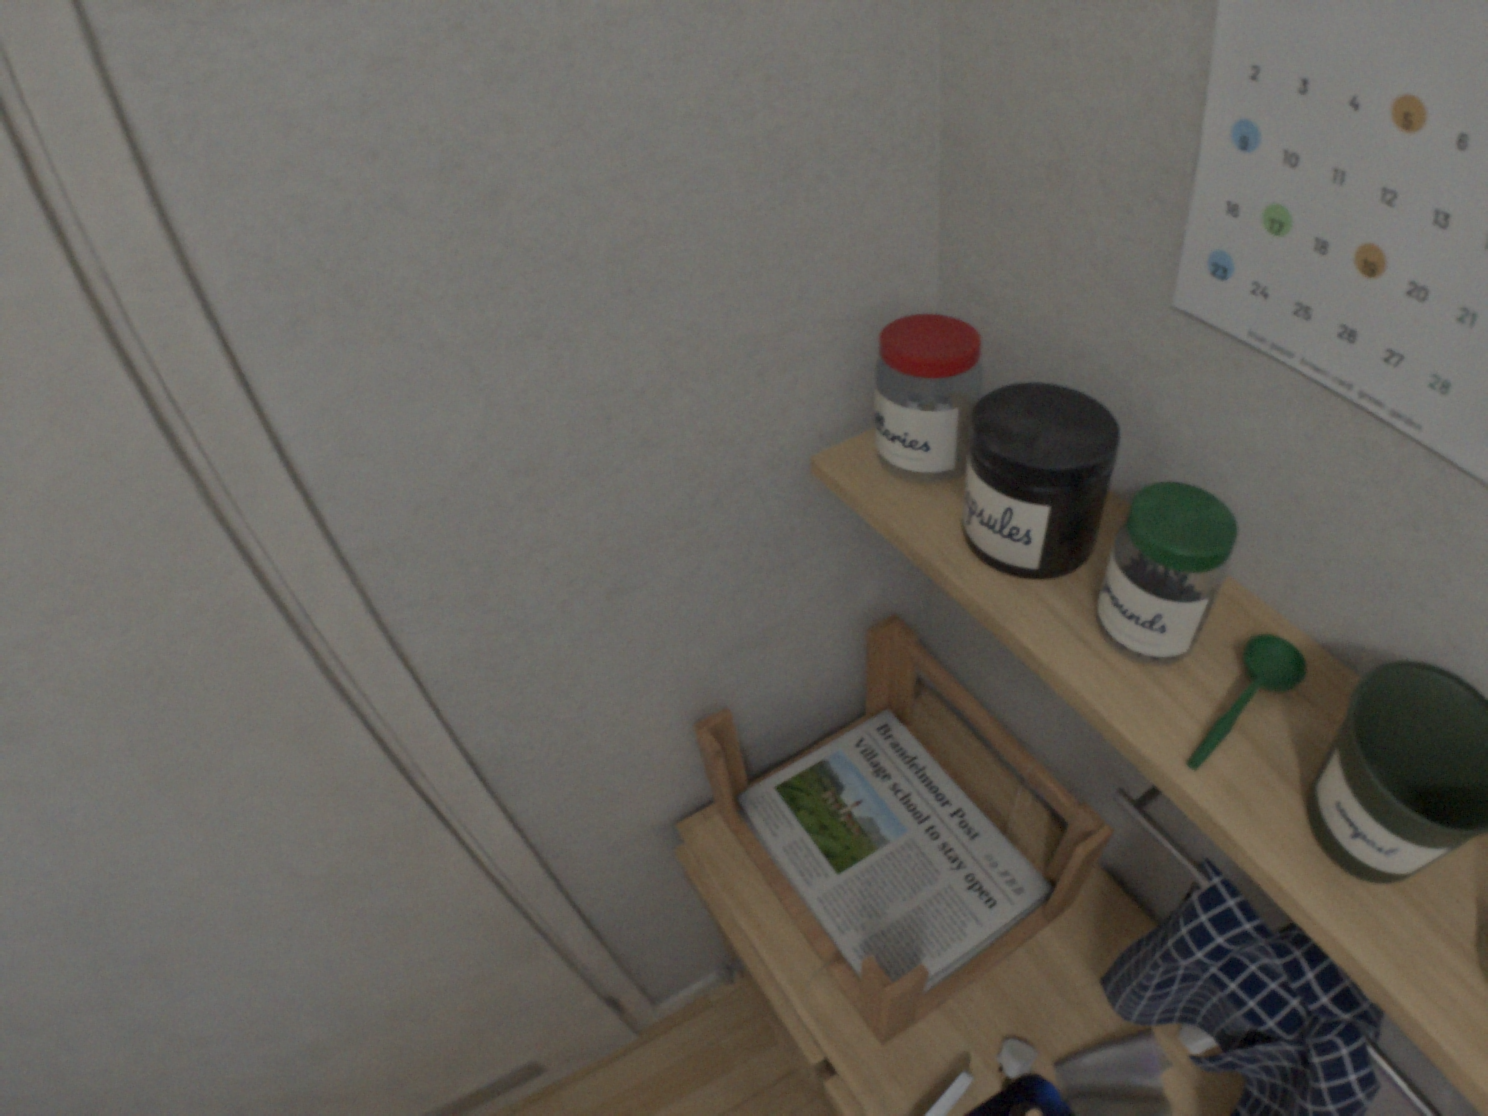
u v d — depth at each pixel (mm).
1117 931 831
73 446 398
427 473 582
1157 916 847
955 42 558
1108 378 602
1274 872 404
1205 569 454
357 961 843
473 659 713
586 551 710
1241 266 443
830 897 873
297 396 493
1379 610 455
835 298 686
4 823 494
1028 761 804
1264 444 494
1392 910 369
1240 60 369
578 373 602
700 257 595
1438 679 380
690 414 681
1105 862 909
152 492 445
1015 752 816
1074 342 617
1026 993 799
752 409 713
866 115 587
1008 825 950
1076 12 451
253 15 342
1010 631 562
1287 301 425
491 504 629
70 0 273
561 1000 1168
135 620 483
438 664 694
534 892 965
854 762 997
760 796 978
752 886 937
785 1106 1330
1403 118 303
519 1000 1099
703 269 603
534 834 916
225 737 580
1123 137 477
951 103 599
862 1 522
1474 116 269
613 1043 1398
